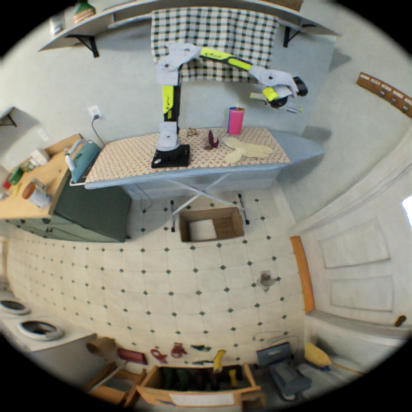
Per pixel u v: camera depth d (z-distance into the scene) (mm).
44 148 605
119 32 165
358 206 568
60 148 655
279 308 847
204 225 1303
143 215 1385
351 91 319
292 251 1149
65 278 910
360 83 233
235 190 1539
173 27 153
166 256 1160
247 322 796
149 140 653
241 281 1028
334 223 776
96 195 837
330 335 361
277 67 423
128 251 1171
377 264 364
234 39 213
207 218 1341
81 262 1055
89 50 196
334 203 671
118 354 440
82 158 536
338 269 670
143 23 154
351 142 475
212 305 910
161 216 1380
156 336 697
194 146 610
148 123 711
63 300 737
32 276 779
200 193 973
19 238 1054
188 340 693
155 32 160
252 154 571
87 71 303
